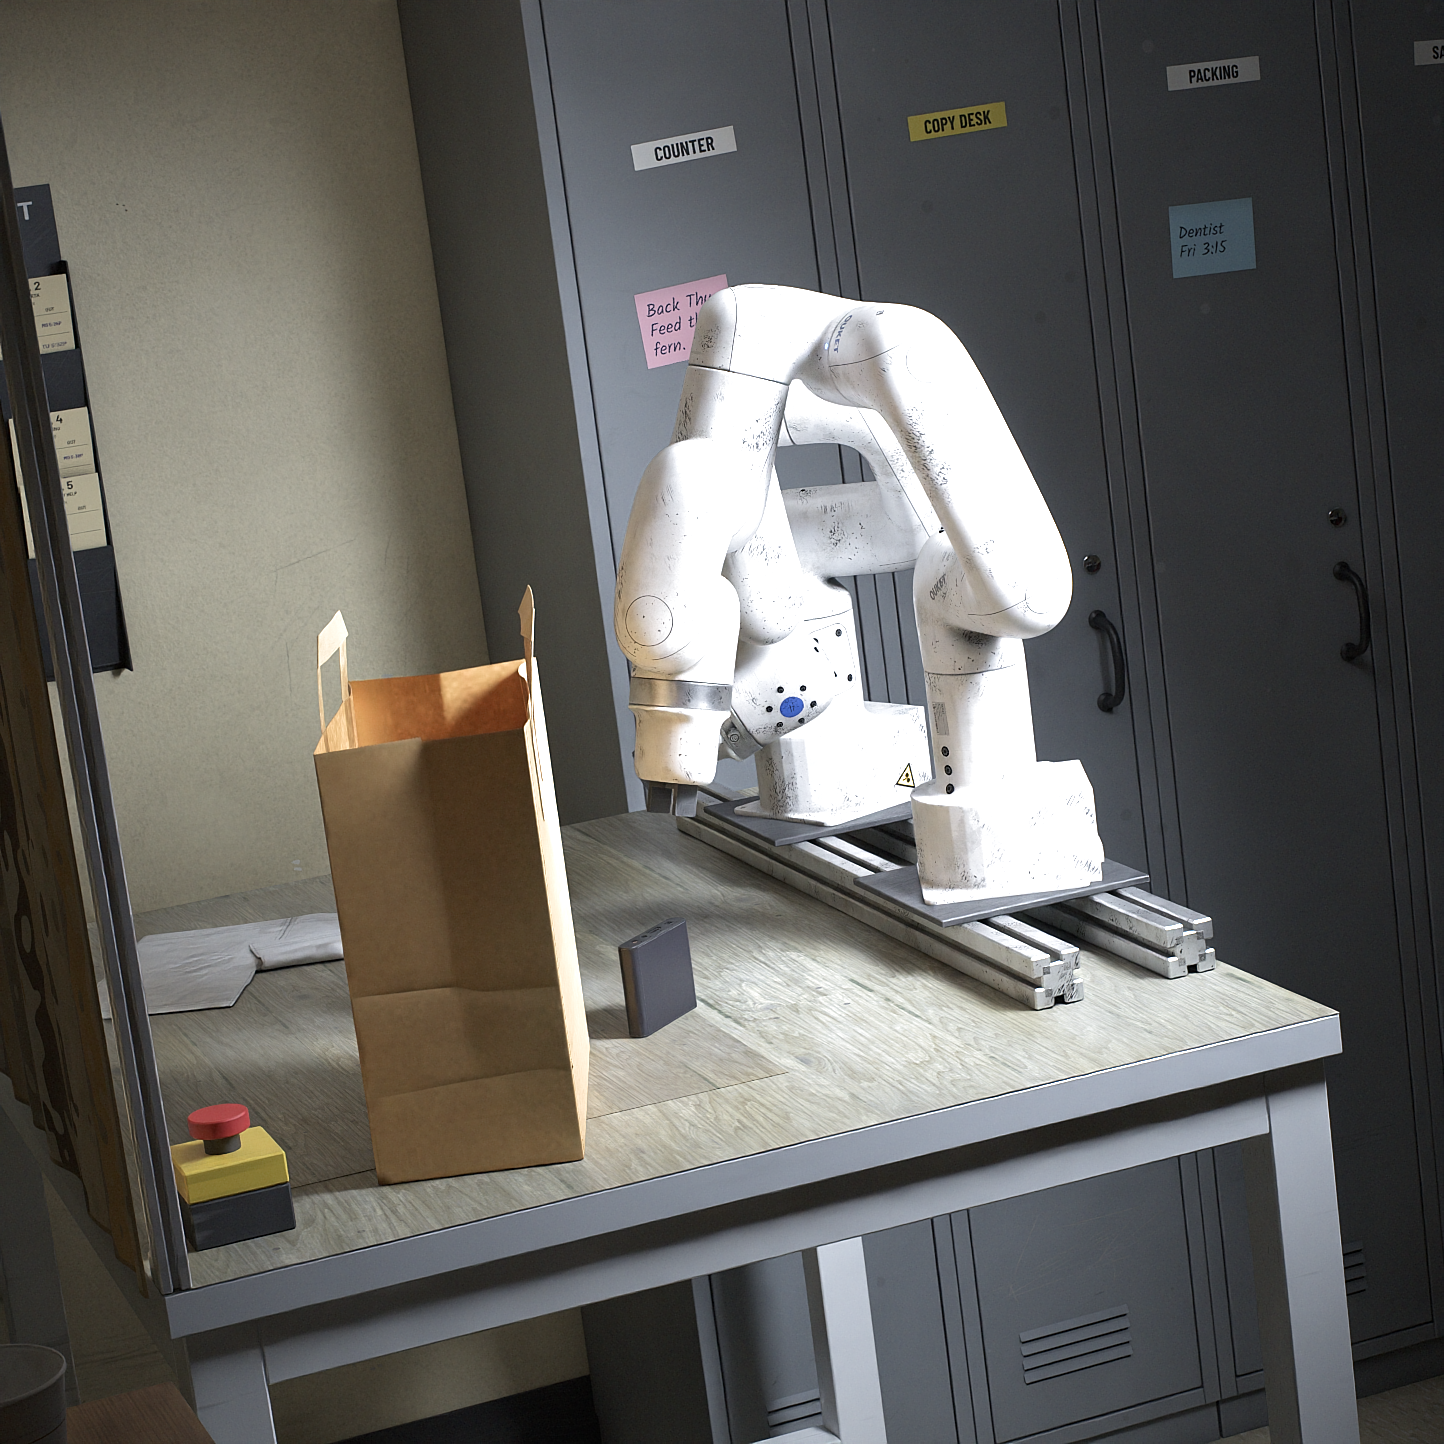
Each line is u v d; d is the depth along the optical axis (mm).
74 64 3674
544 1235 2291
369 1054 2347
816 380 2651
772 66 3506
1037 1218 3799
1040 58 3611
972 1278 3780
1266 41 3703
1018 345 3647
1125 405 3702
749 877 3081
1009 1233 3789
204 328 3762
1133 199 3672
